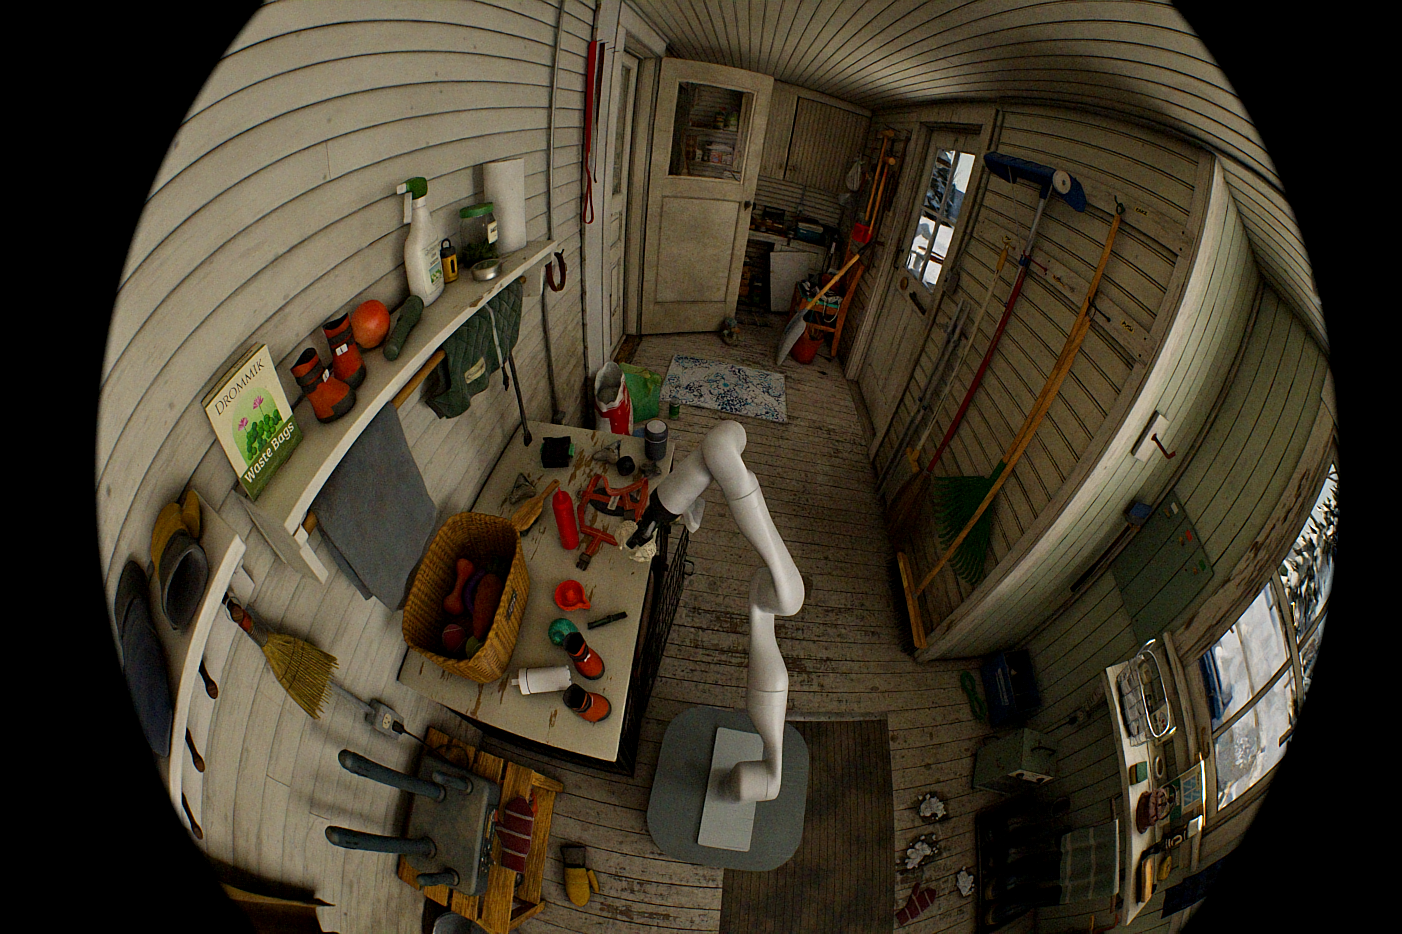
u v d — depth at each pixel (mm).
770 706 737
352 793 413
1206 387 497
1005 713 1292
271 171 170
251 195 150
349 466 446
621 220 2445
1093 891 301
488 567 889
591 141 1307
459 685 722
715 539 1934
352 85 235
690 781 950
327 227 349
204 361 155
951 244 1601
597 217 1647
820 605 1756
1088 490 818
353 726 490
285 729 284
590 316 1887
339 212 360
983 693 1476
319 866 203
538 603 914
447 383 741
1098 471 768
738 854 810
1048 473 985
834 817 1113
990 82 864
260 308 252
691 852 802
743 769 728
